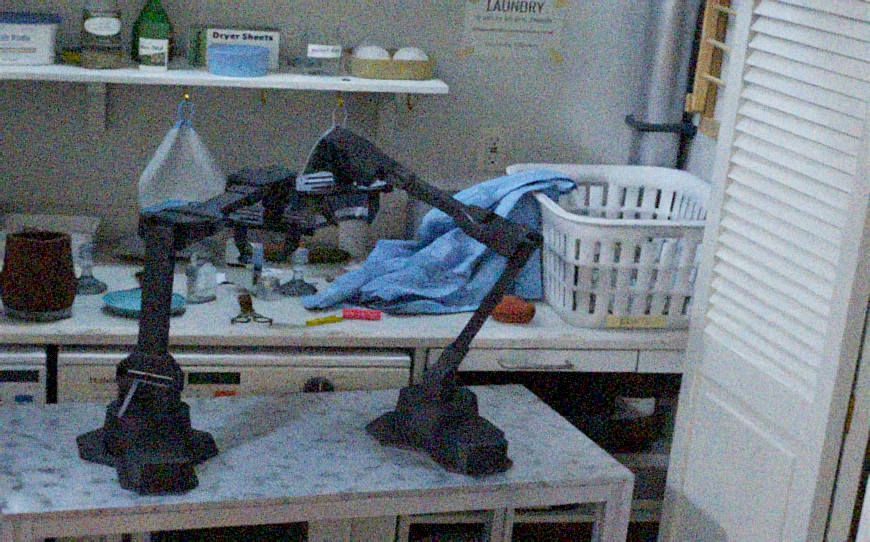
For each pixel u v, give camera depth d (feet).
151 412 9.098
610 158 12.732
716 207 9.692
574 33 12.349
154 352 9.027
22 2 11.693
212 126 12.197
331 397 10.230
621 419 12.461
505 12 12.213
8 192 12.147
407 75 11.472
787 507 9.053
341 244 12.268
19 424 9.481
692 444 10.123
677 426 10.231
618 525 9.382
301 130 12.304
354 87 11.252
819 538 8.836
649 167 12.248
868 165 8.172
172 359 9.062
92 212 12.224
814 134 8.700
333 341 10.505
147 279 8.945
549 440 9.731
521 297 11.396
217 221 9.021
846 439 8.657
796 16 8.853
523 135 12.567
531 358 10.760
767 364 9.220
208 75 11.190
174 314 10.634
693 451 10.112
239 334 10.405
